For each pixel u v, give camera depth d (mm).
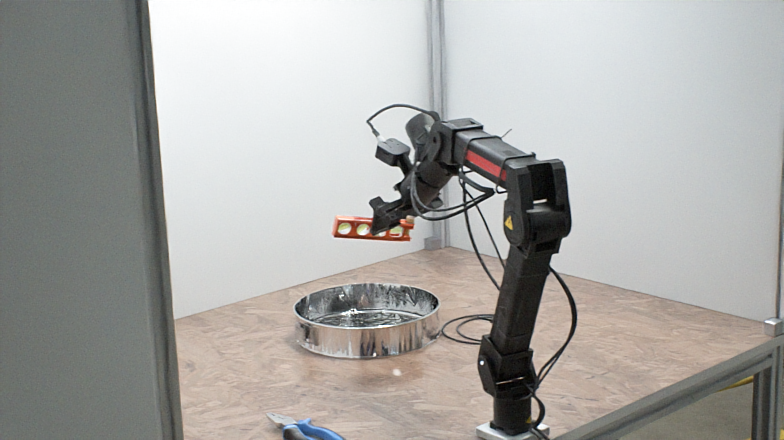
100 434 1675
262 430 2154
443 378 2352
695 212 2653
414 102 3084
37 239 1697
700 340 2499
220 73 2700
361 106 2975
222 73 2703
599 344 2496
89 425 1693
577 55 2796
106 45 1477
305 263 2940
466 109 3071
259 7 2739
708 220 2634
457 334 2578
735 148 2554
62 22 1539
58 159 1612
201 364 2464
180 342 2588
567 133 2859
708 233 2640
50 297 1702
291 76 2826
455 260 3082
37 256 1706
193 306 2751
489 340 2064
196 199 2712
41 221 1678
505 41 2939
